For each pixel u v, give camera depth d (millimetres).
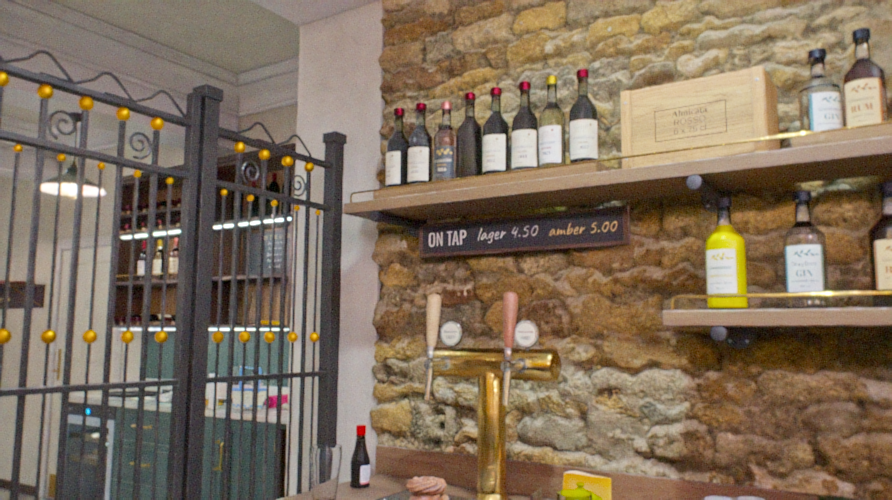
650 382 1869
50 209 6153
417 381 2281
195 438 1905
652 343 1865
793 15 1772
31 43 3735
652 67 1937
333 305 2399
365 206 2123
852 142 1439
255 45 4240
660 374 1857
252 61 4490
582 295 2005
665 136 1683
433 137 2342
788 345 1698
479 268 2172
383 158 2448
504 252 2141
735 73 1608
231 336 2051
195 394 1914
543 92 2136
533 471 1962
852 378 1617
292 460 2529
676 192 1803
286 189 2272
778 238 1729
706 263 1657
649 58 1957
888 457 1548
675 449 1793
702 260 1826
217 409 3933
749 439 1728
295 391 2556
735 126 1596
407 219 2234
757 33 1808
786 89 1768
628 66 2006
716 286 1619
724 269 1612
